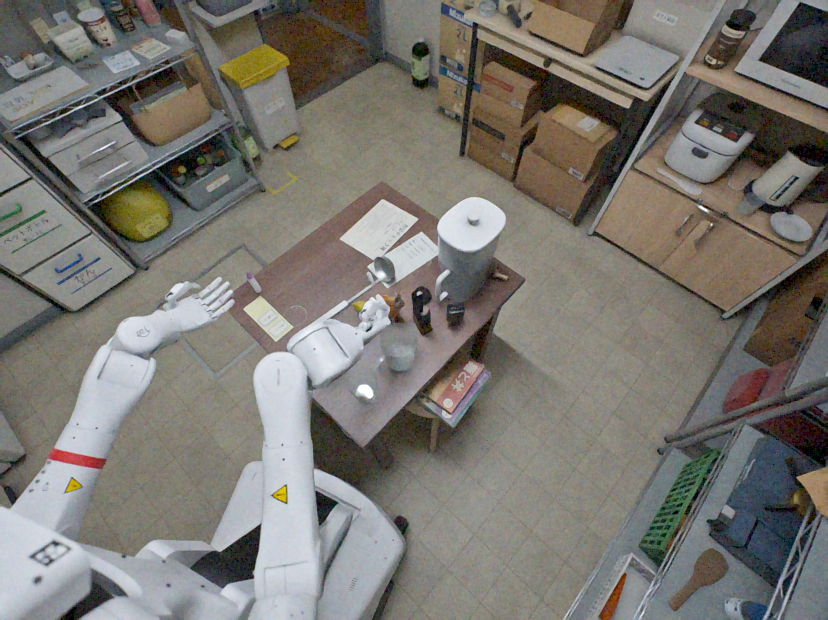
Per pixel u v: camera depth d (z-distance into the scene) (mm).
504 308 1930
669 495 1411
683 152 1593
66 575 309
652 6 1530
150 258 1991
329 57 2940
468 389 1212
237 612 587
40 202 1509
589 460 1599
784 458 1068
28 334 1839
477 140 2291
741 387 1482
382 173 2359
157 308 1912
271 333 1076
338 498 1247
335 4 3318
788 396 1087
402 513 1503
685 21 1493
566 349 1830
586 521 1494
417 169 2377
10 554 303
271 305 1121
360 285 1155
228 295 959
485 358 1806
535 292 1975
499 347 1833
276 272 1174
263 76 2069
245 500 1174
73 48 1466
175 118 1725
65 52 1460
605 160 1797
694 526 1325
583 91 2104
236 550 811
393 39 2758
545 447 1623
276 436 622
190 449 1604
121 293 1952
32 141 1469
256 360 1791
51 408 1677
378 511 1180
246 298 1131
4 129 1310
